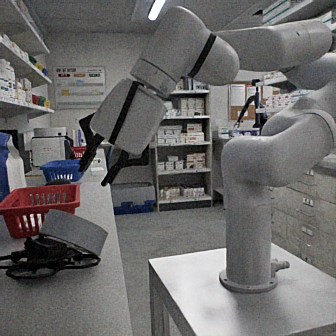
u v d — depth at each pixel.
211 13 3.941
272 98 3.268
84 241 0.610
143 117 0.581
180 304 0.691
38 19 3.852
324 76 0.794
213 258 0.914
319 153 0.677
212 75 0.602
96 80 4.676
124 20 4.086
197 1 3.527
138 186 4.912
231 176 0.735
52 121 4.651
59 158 2.174
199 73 0.604
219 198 5.272
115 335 0.426
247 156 0.673
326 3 2.524
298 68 0.851
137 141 0.587
